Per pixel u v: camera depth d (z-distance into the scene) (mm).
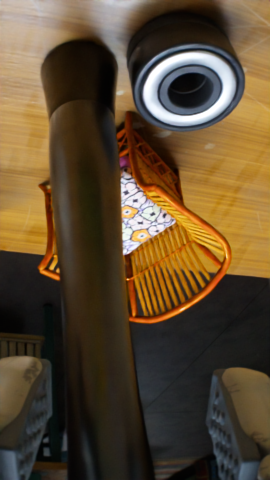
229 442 96
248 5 208
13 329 2257
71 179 173
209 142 272
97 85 203
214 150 277
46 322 2053
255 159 286
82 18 206
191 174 290
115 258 159
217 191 304
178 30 198
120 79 235
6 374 109
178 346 2564
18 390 103
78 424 127
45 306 2096
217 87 210
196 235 252
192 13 208
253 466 86
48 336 2018
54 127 193
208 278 254
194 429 3830
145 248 281
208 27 203
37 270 1920
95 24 210
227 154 280
